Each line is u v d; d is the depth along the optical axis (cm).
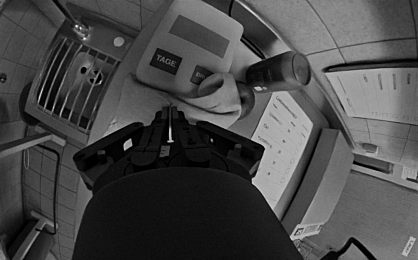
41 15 31.7
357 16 11.6
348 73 22.2
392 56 12.0
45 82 33.8
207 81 15.6
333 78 26.5
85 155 6.5
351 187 103.7
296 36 23.1
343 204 103.8
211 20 16.0
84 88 57.0
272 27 23.2
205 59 16.7
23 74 40.5
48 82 38.2
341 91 28.6
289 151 38.4
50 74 37.5
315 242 108.3
